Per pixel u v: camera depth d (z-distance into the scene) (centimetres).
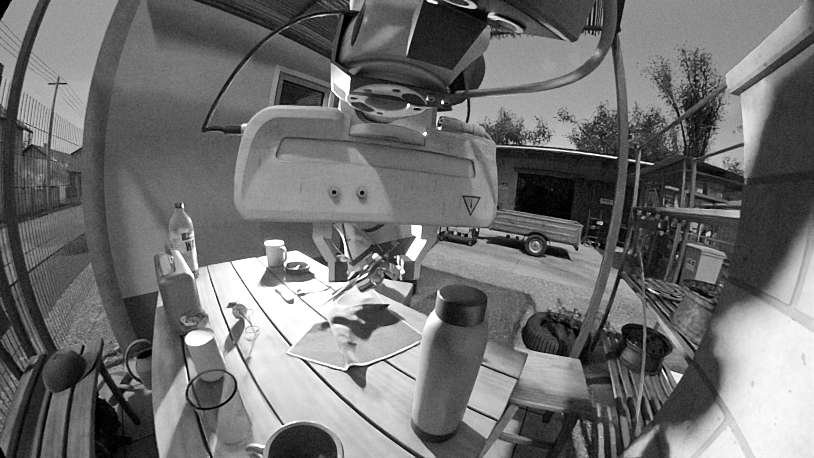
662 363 82.6
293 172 12.7
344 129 13.2
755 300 11.6
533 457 65.2
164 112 76.5
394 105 17.0
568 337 140.9
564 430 54.4
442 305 22.2
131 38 40.3
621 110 78.7
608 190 669.6
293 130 12.0
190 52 75.3
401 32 8.3
